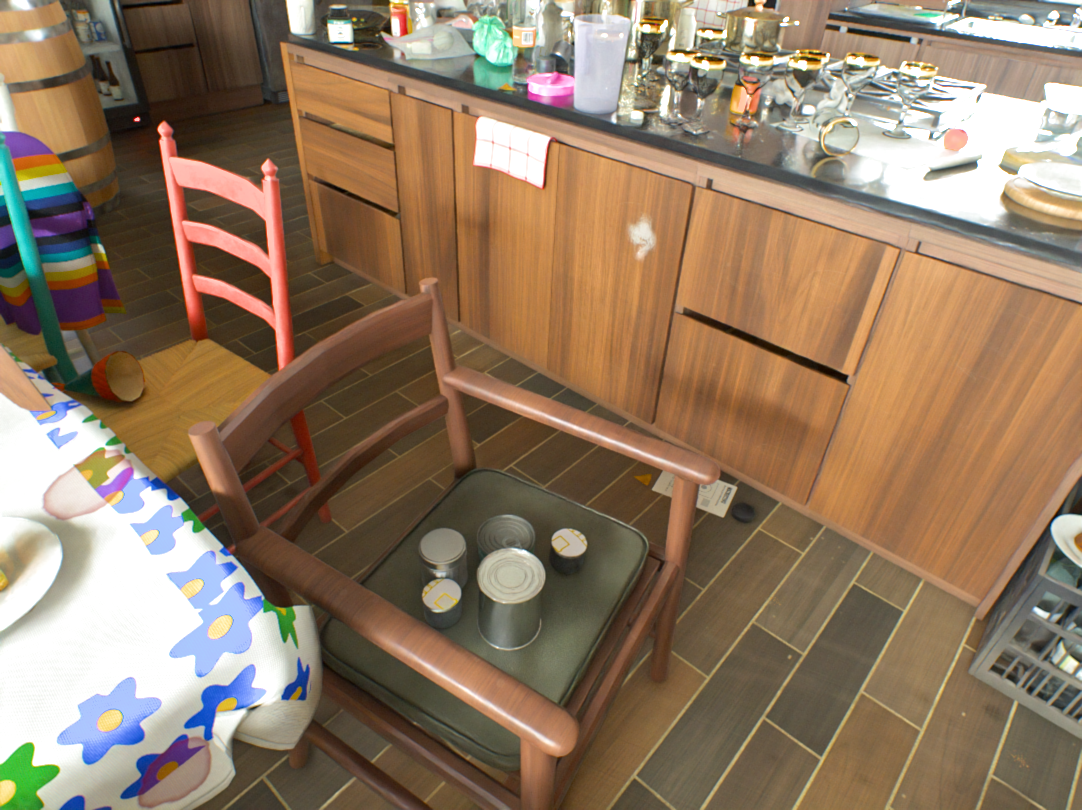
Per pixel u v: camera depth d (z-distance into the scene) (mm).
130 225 3369
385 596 1170
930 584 1822
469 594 1174
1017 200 1462
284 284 1488
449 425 1408
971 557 1654
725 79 2238
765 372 1812
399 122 2344
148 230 3333
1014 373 1419
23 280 1729
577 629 1137
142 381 1608
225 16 4604
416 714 1034
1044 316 1341
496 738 993
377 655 1086
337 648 1097
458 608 1115
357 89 2415
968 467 1566
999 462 1516
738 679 1585
